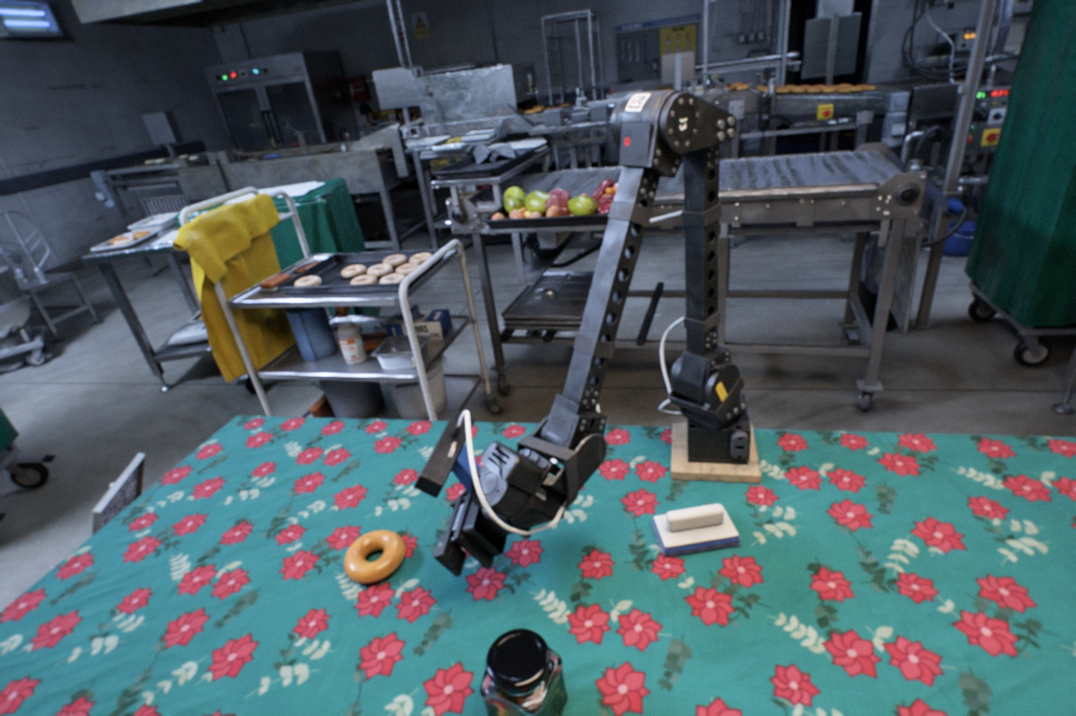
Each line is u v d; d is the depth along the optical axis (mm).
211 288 1936
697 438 906
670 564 774
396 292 1833
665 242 4384
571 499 680
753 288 3383
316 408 2241
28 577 1925
